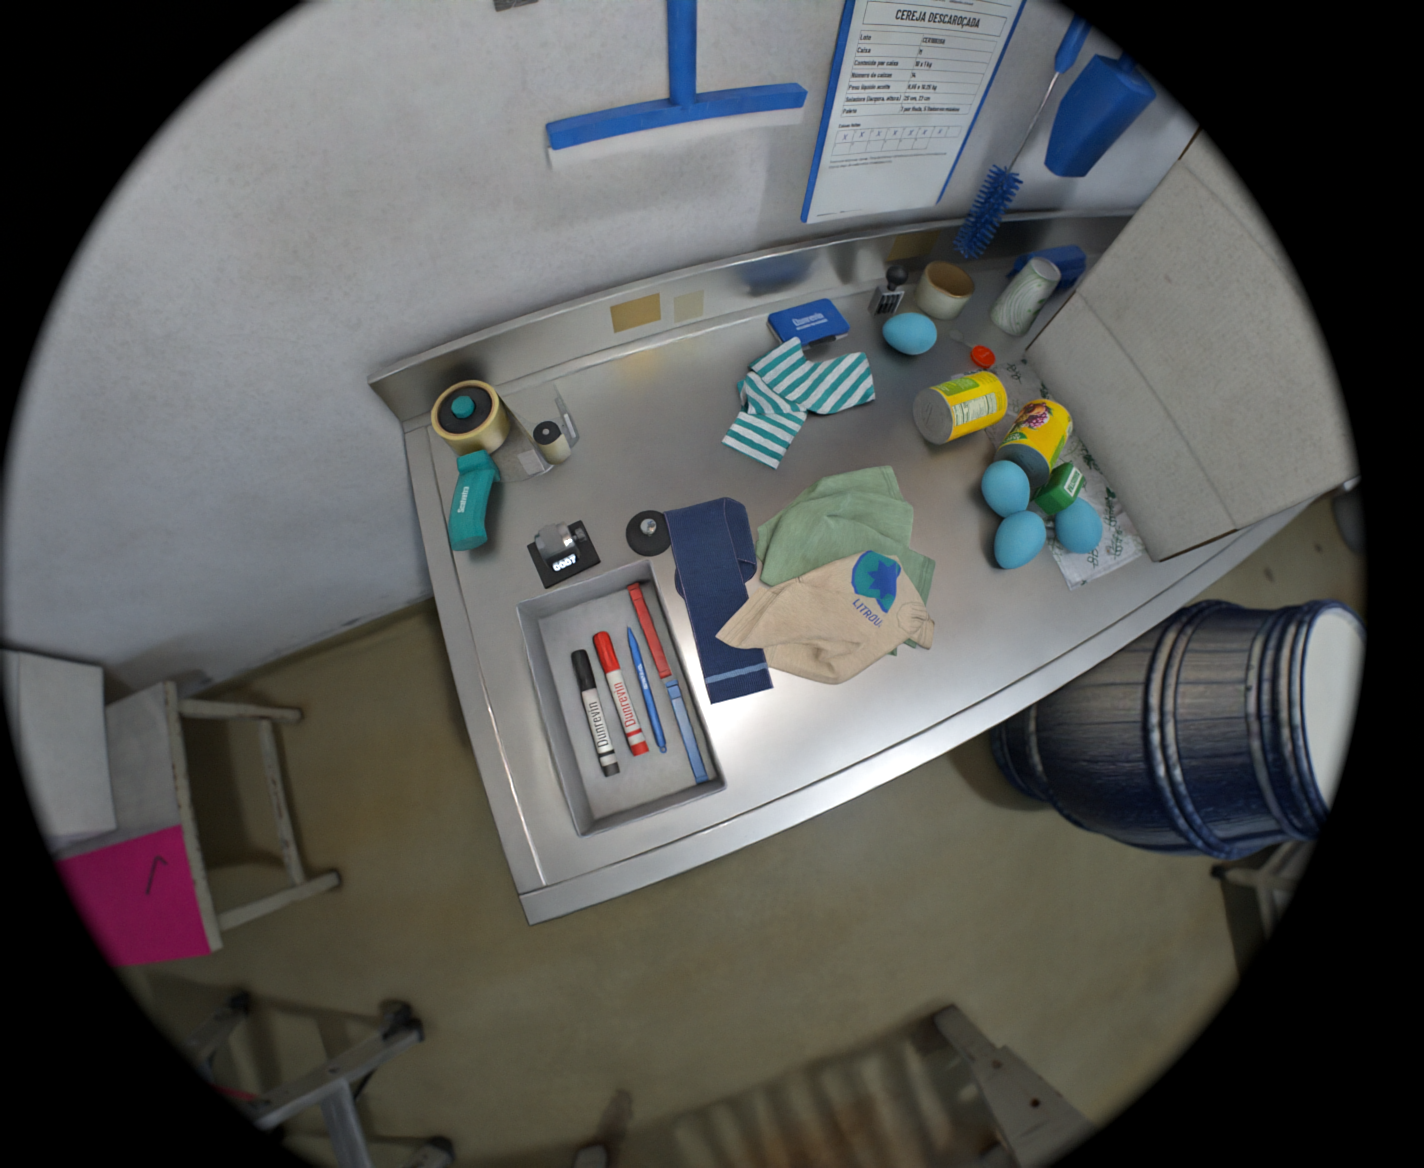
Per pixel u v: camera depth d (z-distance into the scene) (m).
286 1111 0.618
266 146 0.286
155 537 0.615
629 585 0.545
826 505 0.546
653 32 0.327
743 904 1.148
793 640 0.523
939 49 0.346
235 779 1.215
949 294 0.641
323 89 0.270
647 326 0.645
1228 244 0.323
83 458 0.427
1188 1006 0.974
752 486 0.600
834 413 0.632
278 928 1.095
